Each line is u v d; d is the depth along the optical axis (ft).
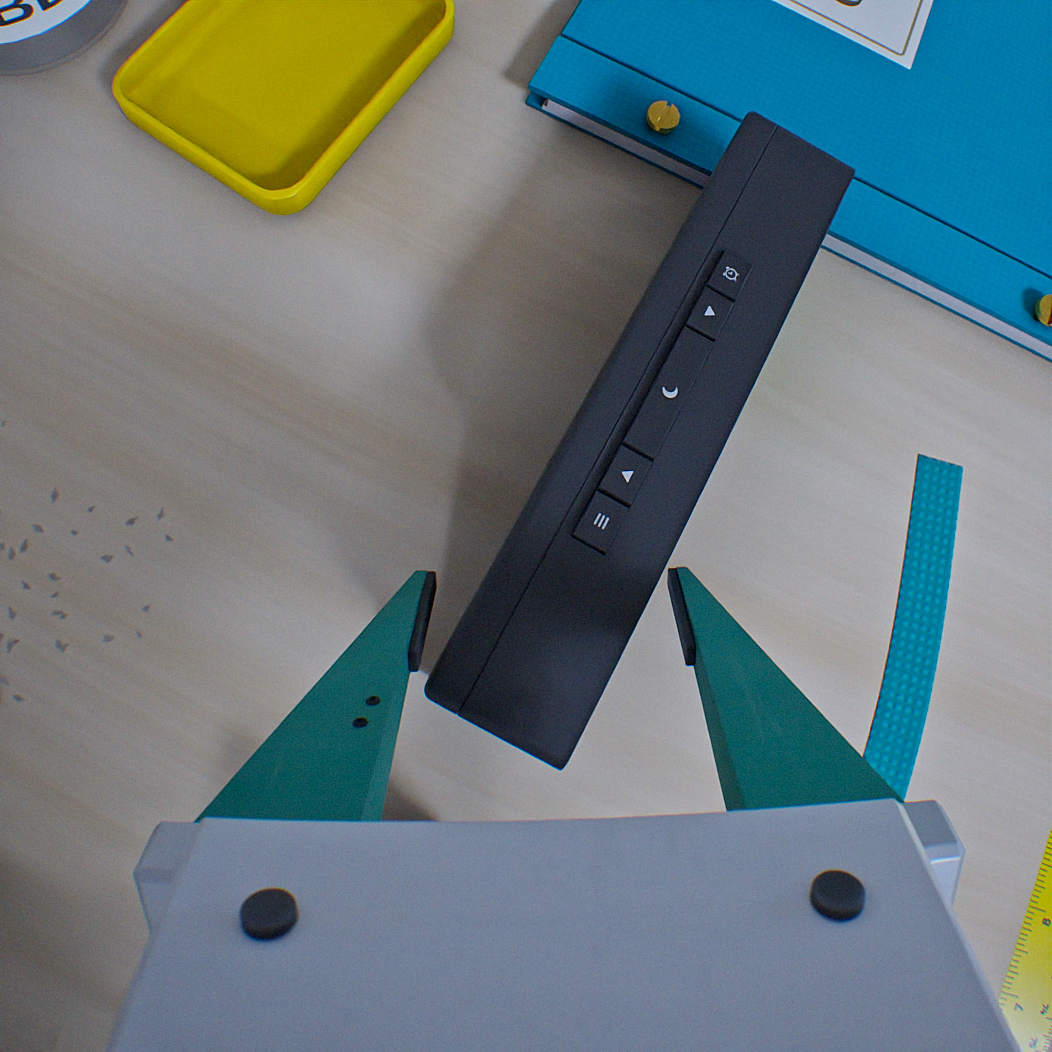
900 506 0.903
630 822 0.344
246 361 0.814
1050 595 0.904
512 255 0.906
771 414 0.907
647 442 0.665
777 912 0.302
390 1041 0.245
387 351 0.846
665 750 0.777
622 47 0.971
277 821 0.331
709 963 0.281
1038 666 0.875
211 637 0.729
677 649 0.810
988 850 0.802
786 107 0.990
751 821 0.346
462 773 0.736
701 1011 0.263
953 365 0.971
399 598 0.628
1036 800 0.828
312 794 0.427
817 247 0.761
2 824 0.637
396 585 0.777
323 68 0.922
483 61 0.975
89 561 0.726
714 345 0.711
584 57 0.955
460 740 0.745
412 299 0.868
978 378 0.972
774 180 0.774
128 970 0.622
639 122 0.941
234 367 0.810
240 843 0.317
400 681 0.542
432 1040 0.247
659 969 0.278
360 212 0.887
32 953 0.607
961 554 0.899
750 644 0.587
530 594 0.618
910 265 0.952
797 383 0.925
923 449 0.930
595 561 0.635
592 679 0.607
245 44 0.913
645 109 0.948
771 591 0.846
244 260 0.845
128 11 0.906
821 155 0.793
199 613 0.733
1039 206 1.022
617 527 0.639
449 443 0.830
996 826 0.812
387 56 0.943
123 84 0.833
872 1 1.077
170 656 0.716
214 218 0.852
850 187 0.971
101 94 0.869
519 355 0.873
